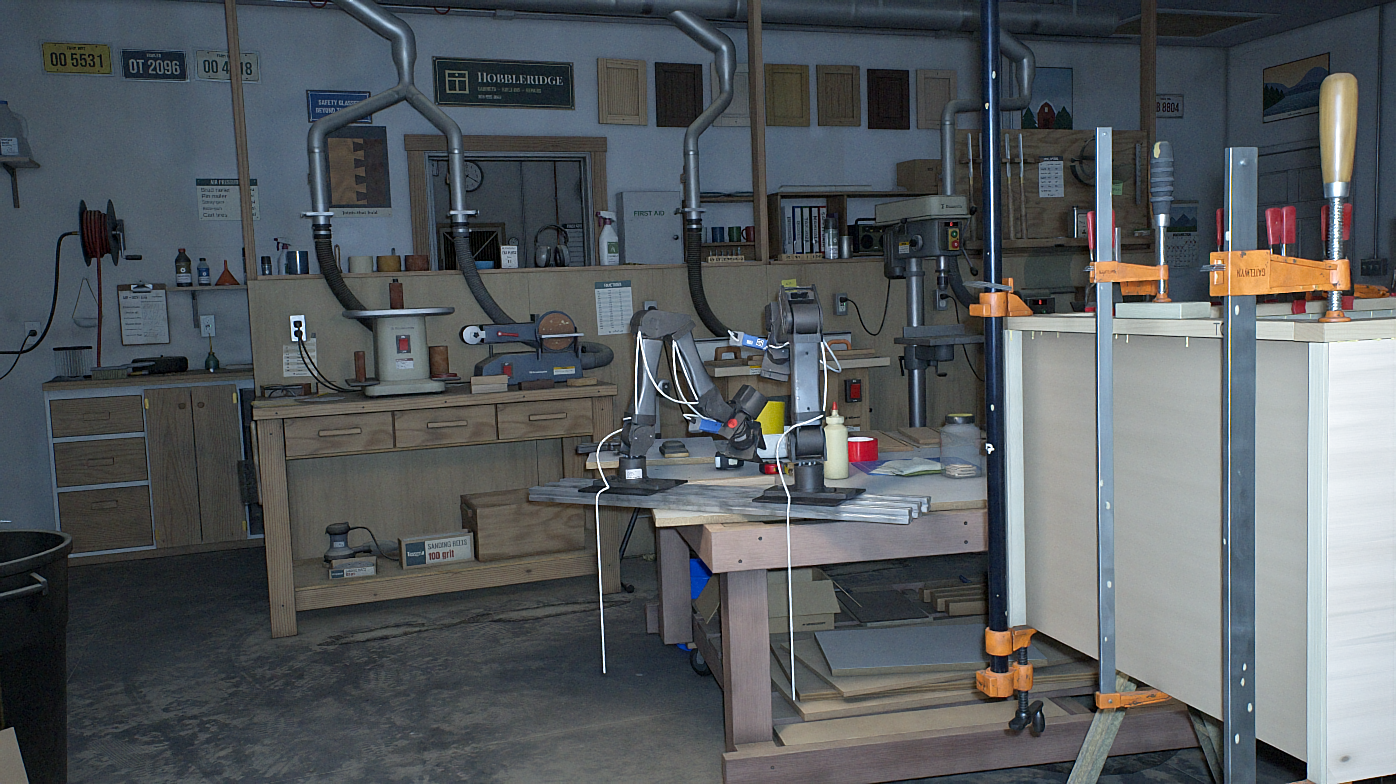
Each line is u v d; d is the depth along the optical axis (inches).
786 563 96.19
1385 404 45.36
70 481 219.33
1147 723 101.82
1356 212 295.29
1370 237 292.04
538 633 165.22
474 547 184.97
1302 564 47.59
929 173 290.19
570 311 203.37
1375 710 46.36
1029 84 239.10
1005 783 110.72
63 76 232.14
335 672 151.57
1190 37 311.79
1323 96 44.17
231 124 243.11
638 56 272.04
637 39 271.67
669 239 271.63
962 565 195.22
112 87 235.18
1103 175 54.25
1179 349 53.87
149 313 239.89
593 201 270.09
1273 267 43.68
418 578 176.10
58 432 218.06
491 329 188.08
